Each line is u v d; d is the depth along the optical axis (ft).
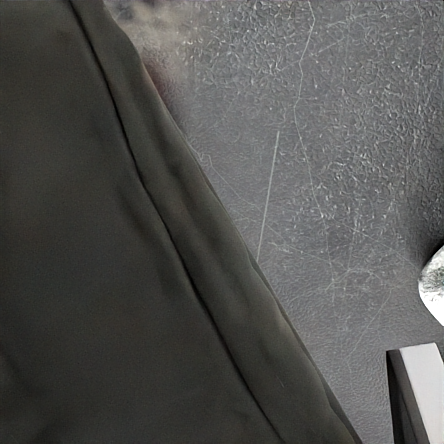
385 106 1.389
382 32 1.329
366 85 1.370
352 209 1.476
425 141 1.421
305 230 1.491
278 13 1.309
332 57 1.346
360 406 1.678
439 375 0.491
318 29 1.323
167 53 1.333
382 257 1.523
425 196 1.469
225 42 1.328
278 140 1.410
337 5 1.306
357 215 1.482
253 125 1.396
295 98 1.377
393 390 0.516
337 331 1.593
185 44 1.327
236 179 1.441
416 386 0.487
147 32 1.315
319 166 1.435
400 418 0.502
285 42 1.332
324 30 1.324
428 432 0.458
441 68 1.361
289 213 1.475
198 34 1.320
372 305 1.569
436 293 1.461
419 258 1.526
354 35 1.330
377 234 1.500
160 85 1.357
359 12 1.313
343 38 1.331
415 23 1.325
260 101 1.377
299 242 1.502
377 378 1.647
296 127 1.401
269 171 1.436
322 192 1.458
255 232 1.490
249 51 1.337
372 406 1.680
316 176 1.444
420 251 1.520
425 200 1.472
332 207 1.472
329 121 1.398
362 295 1.558
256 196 1.457
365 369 1.636
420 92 1.379
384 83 1.370
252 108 1.382
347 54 1.344
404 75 1.364
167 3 1.295
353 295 1.557
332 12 1.311
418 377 0.492
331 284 1.545
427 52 1.348
